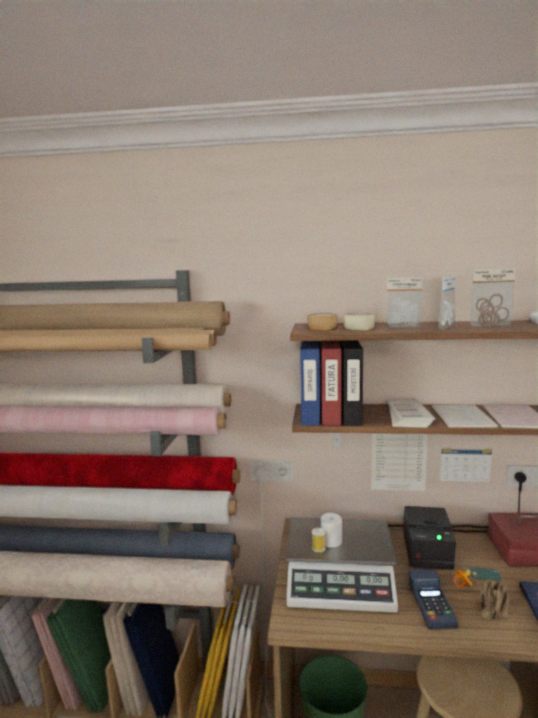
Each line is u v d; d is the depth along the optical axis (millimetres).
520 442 1705
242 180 1618
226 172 1618
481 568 1517
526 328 1443
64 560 1622
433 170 1546
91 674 1810
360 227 1608
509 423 1479
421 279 1497
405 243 1604
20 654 1805
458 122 1496
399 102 1441
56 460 1734
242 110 1487
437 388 1696
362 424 1513
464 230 1575
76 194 1690
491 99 1419
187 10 1094
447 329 1468
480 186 1541
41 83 1370
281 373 1747
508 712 1358
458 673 1489
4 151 1669
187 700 1822
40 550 1787
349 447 1779
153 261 1711
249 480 1853
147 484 1672
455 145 1523
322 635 1270
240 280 1691
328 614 1343
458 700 1399
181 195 1651
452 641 1237
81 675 1790
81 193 1687
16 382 1873
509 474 1722
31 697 1841
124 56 1253
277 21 1129
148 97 1442
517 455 1716
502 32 1168
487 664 1518
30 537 1808
